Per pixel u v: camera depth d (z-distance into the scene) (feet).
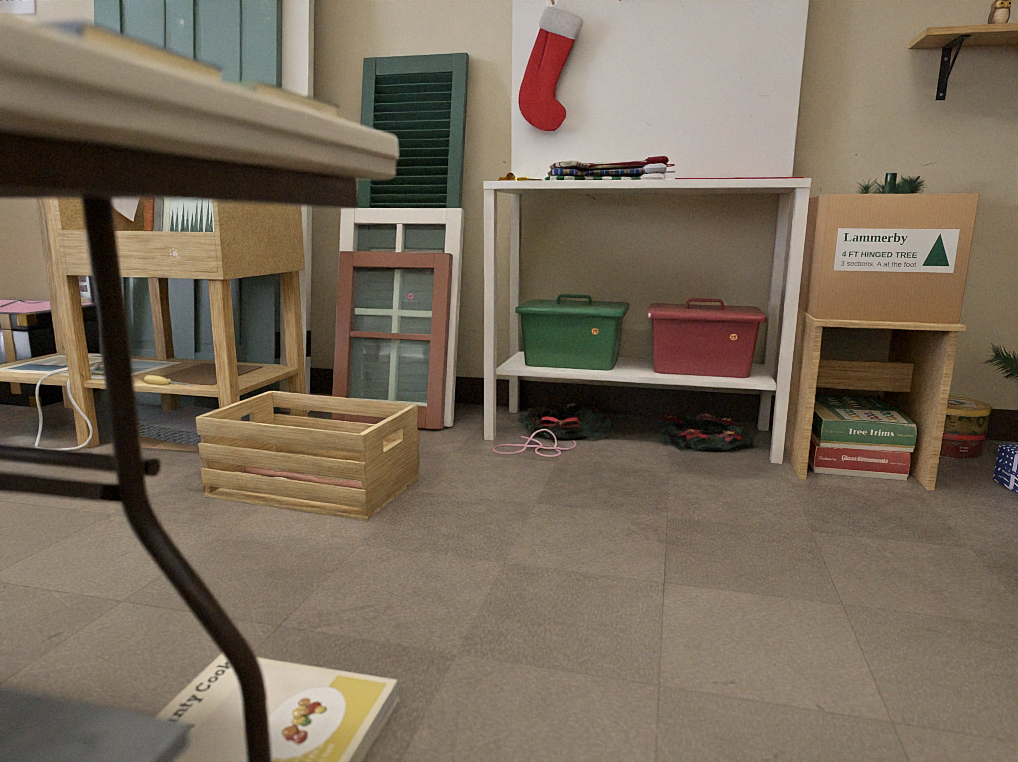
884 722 3.053
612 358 6.800
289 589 4.124
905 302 5.499
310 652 3.522
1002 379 6.969
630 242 7.545
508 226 7.825
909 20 6.508
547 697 3.199
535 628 3.744
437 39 7.571
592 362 6.846
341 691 3.081
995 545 4.755
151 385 6.394
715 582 4.238
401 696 3.199
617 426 7.493
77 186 1.388
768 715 3.091
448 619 3.823
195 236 5.847
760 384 6.340
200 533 4.857
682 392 7.747
